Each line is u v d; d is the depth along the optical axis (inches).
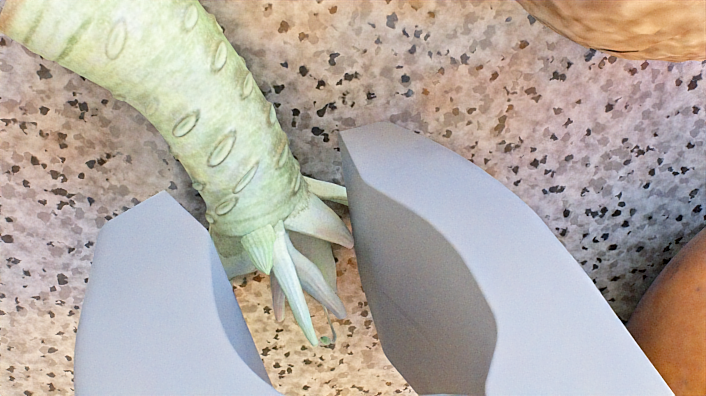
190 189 6.59
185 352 3.53
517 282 3.64
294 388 8.29
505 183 7.00
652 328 6.08
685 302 5.82
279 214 5.71
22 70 5.76
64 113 6.02
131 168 6.39
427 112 6.44
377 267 5.43
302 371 8.15
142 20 4.60
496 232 3.97
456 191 4.38
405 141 5.14
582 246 7.59
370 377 8.35
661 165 7.11
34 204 6.48
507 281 3.65
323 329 7.81
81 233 6.72
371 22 5.90
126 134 6.20
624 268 7.85
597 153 6.93
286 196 5.74
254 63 5.97
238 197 5.51
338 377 8.28
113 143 6.23
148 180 6.48
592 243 7.59
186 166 5.52
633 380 3.13
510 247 3.85
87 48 4.55
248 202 5.56
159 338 3.65
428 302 4.87
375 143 5.19
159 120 5.17
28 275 6.92
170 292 3.97
